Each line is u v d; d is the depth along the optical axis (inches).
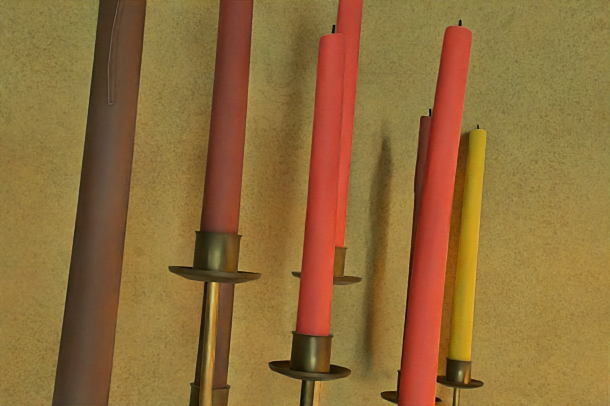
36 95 34.72
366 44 36.40
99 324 13.03
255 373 35.38
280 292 35.61
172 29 35.45
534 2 37.34
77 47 34.97
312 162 20.85
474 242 34.20
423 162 28.69
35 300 34.44
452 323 34.26
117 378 34.72
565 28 37.47
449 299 36.46
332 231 20.83
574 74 37.45
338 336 35.84
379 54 36.46
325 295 20.74
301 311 20.81
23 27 34.75
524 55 37.21
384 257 36.19
